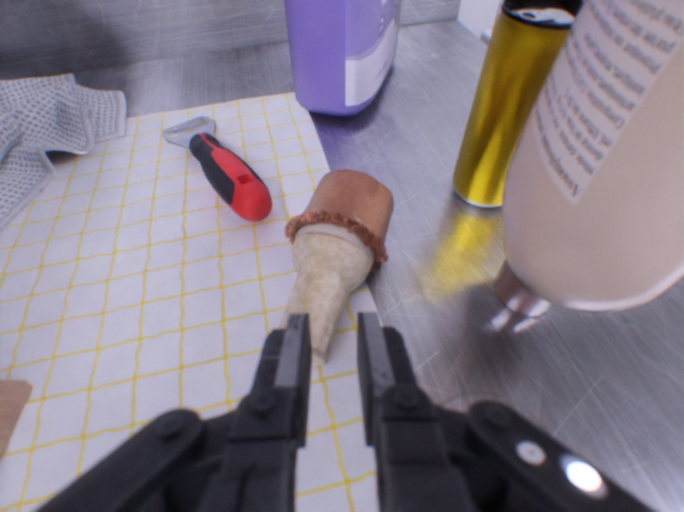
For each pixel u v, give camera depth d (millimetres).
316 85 345
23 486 179
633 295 141
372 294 245
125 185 318
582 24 127
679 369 207
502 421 73
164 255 267
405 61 445
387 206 229
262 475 59
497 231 275
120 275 256
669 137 99
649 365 209
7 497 176
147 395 205
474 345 220
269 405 77
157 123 375
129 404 202
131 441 71
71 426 197
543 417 194
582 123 122
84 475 64
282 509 57
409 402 78
